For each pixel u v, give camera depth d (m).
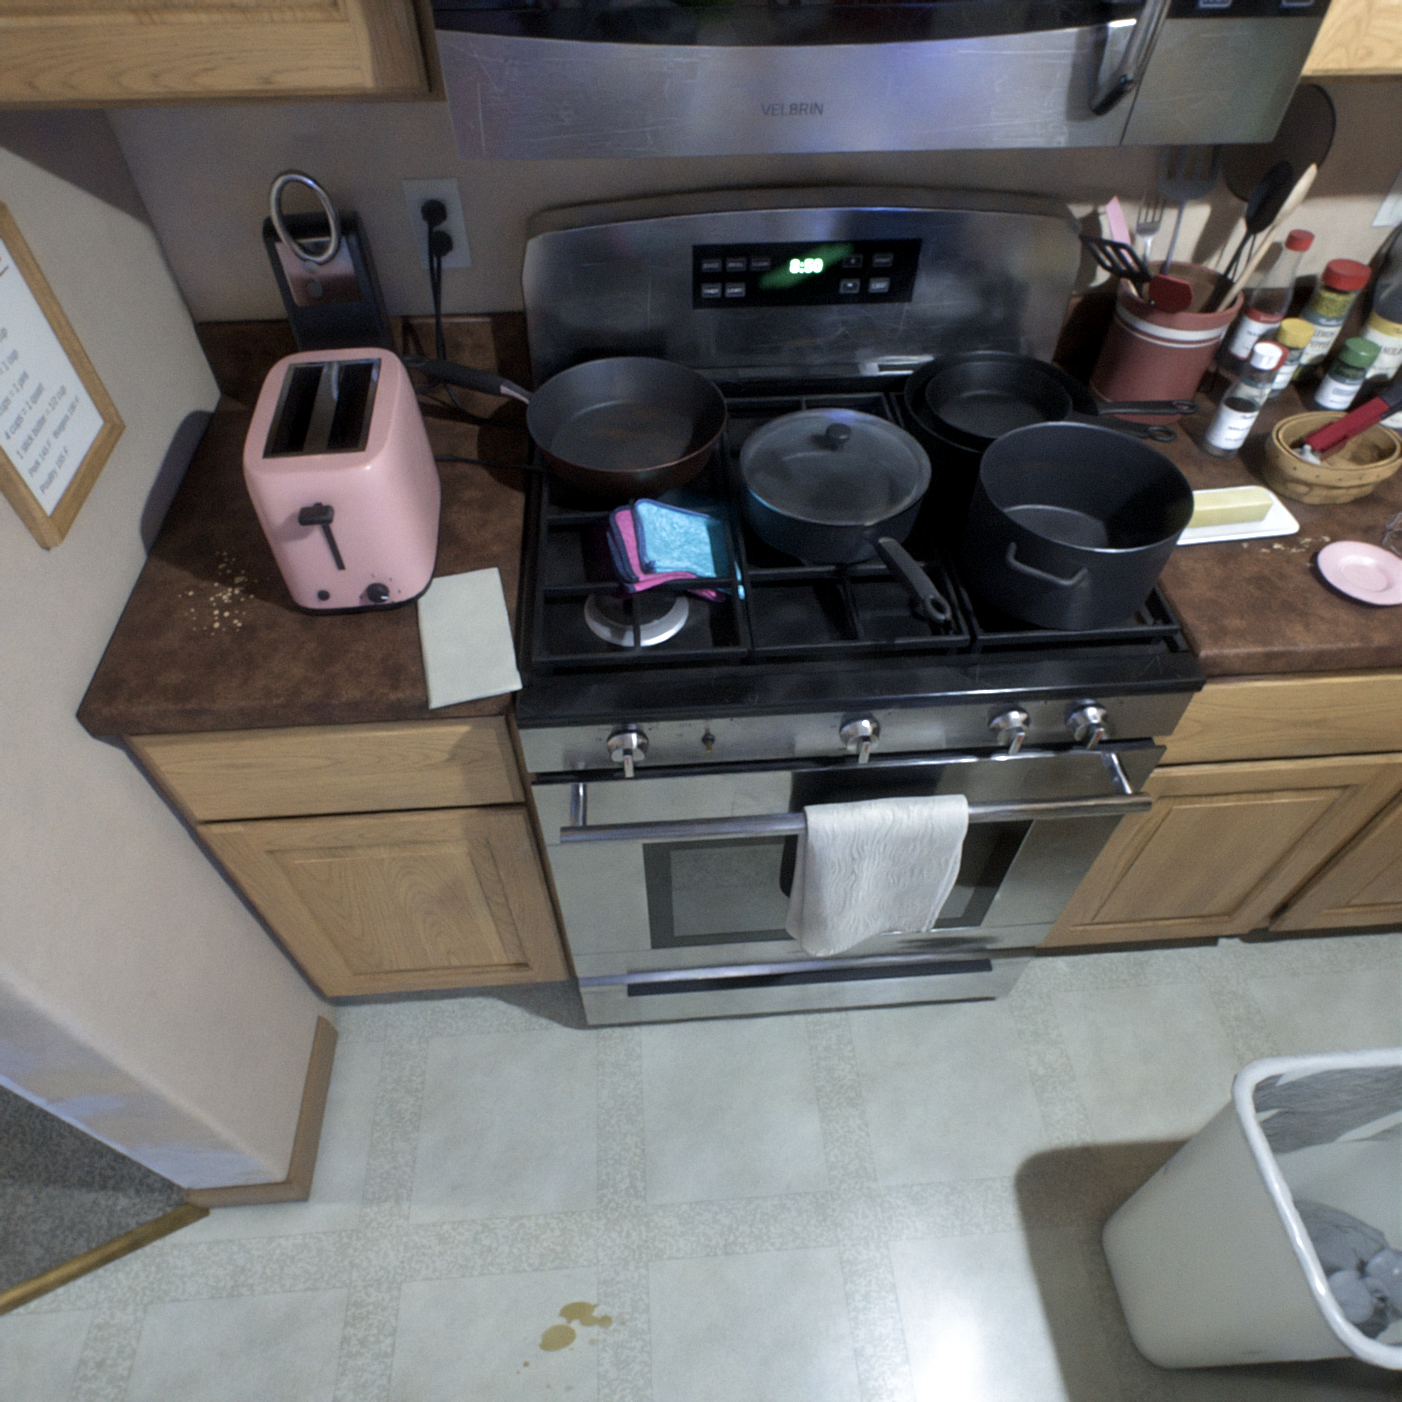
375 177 1.188
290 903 1.346
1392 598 1.090
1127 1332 1.408
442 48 0.767
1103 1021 1.711
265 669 1.028
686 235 1.187
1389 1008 1.730
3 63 0.799
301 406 1.077
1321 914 1.650
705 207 1.177
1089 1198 1.524
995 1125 1.595
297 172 1.019
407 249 1.259
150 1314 1.415
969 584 1.137
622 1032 1.693
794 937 1.323
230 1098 1.291
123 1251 1.465
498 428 1.320
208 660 1.036
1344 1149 1.314
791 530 1.071
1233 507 1.161
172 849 1.174
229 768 1.095
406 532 1.026
